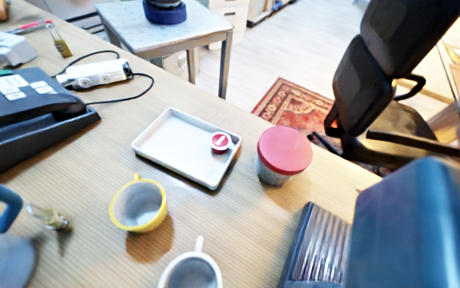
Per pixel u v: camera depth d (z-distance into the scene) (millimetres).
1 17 492
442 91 2230
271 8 3026
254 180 323
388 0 663
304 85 2106
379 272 104
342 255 240
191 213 277
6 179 271
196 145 346
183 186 300
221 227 271
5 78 337
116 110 374
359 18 3810
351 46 914
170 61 1517
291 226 286
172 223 266
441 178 106
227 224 275
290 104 1863
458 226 88
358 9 4183
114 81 419
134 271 228
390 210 120
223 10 2002
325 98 2002
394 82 651
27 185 270
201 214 278
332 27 3301
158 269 233
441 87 2210
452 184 103
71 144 317
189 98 424
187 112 397
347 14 3860
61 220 224
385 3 678
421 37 525
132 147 306
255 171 334
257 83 2008
